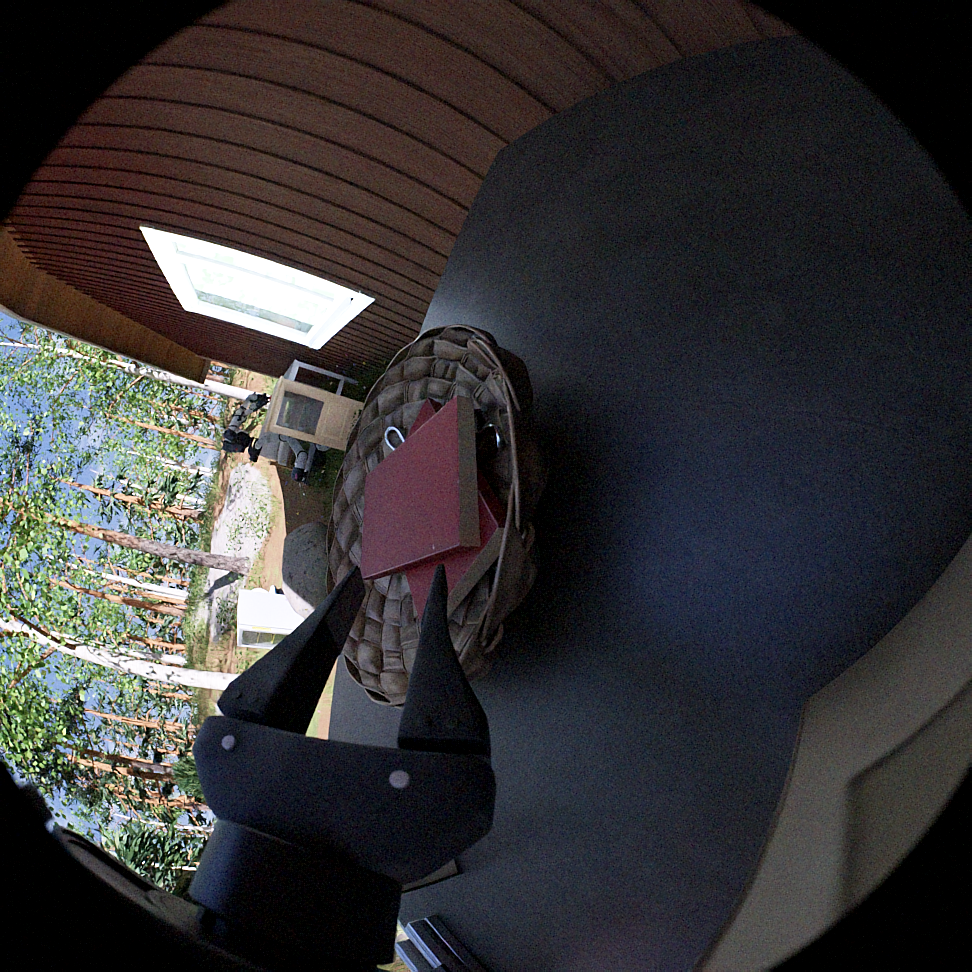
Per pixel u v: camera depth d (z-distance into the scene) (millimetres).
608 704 178
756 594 133
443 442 272
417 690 114
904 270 69
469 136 540
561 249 288
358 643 331
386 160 646
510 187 399
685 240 187
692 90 167
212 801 56
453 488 247
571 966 96
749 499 146
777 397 139
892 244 71
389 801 70
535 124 472
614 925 103
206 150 483
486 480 296
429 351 324
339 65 303
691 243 183
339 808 65
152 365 3248
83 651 2528
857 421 103
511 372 207
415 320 1853
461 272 440
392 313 1779
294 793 67
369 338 2365
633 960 74
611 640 189
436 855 63
